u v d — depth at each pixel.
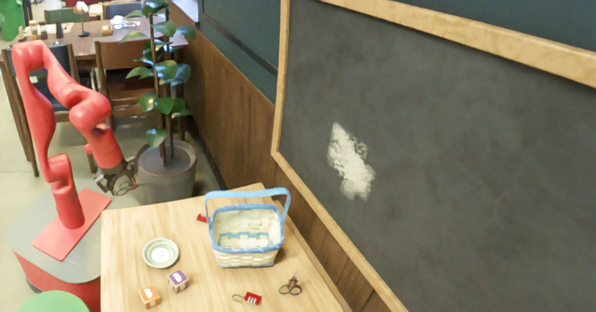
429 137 0.339
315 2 0.637
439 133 0.322
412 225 0.341
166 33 1.044
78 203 0.963
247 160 1.107
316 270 0.554
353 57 0.520
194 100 2.006
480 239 0.225
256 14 0.982
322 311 0.445
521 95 0.210
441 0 0.335
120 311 0.503
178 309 0.506
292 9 0.738
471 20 0.284
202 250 0.672
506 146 0.220
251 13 1.021
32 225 0.960
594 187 0.120
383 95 0.441
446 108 0.315
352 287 0.457
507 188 0.208
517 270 0.167
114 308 0.510
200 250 0.673
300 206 0.711
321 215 0.585
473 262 0.224
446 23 0.312
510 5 0.234
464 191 0.266
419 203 0.337
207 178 1.585
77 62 1.698
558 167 0.157
